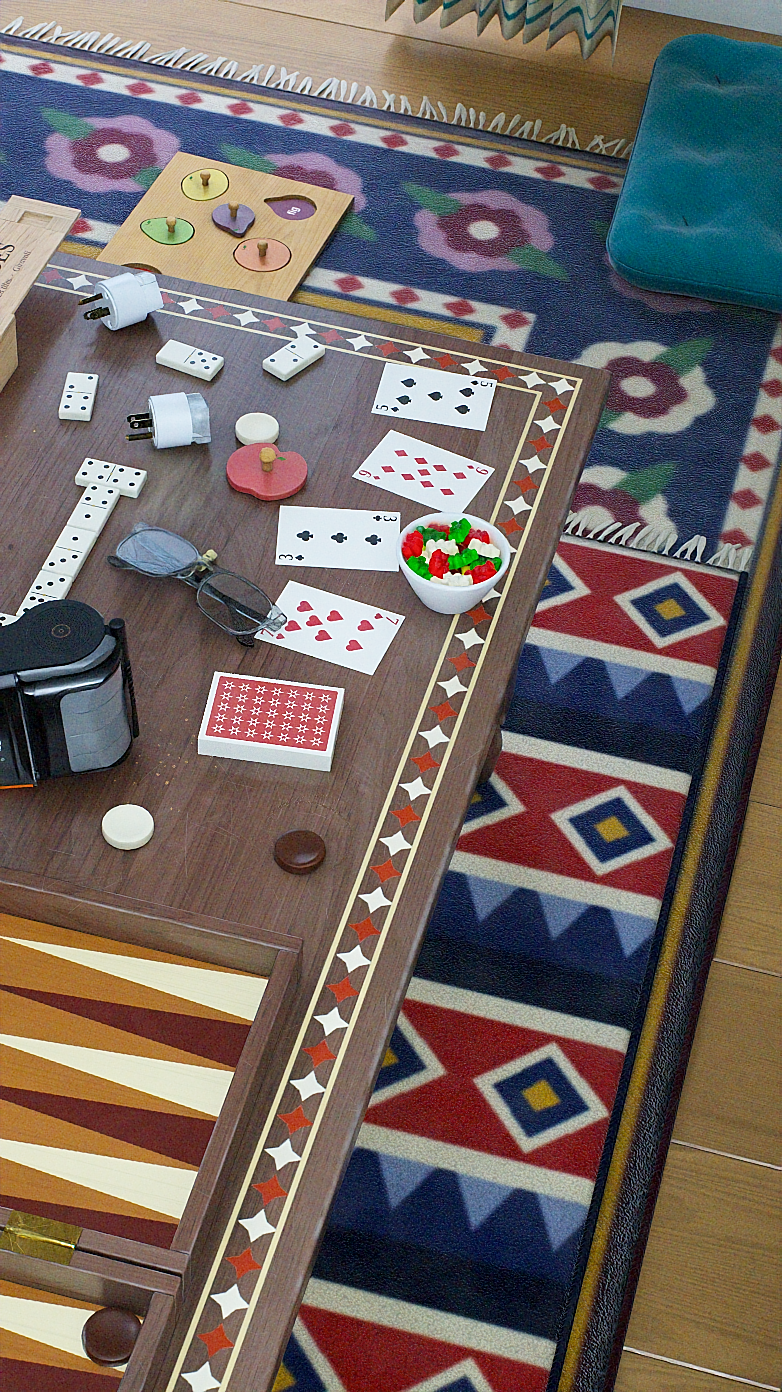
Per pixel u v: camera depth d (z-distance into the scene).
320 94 2.968
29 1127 1.378
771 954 2.075
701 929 2.083
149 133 2.871
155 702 1.623
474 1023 1.986
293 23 3.079
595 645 2.303
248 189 2.787
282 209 2.772
